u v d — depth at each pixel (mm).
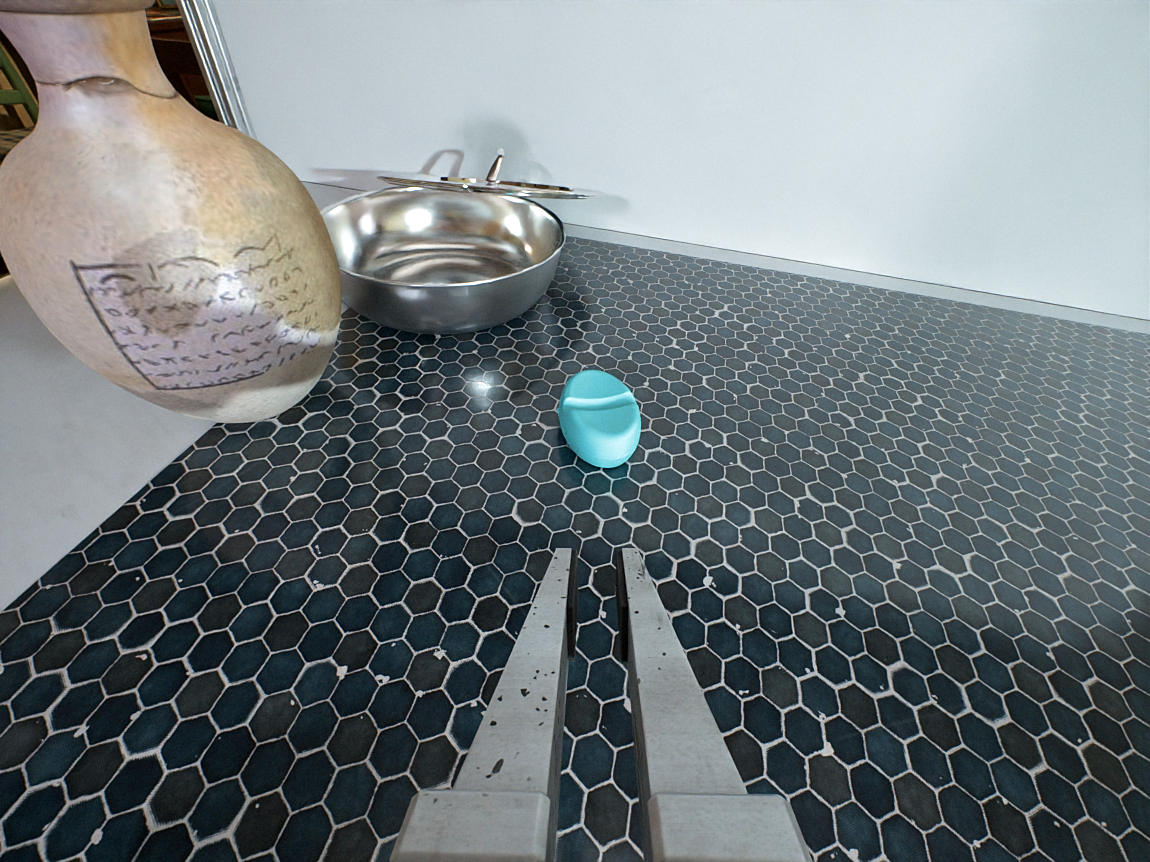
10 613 266
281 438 375
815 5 516
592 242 683
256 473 349
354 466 360
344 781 224
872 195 620
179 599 279
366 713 245
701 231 695
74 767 220
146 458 352
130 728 232
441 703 251
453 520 332
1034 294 654
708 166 639
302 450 367
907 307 613
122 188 243
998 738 258
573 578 150
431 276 573
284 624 274
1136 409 490
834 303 606
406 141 700
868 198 623
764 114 589
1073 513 380
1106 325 623
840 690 270
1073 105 523
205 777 221
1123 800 241
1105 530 370
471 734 242
